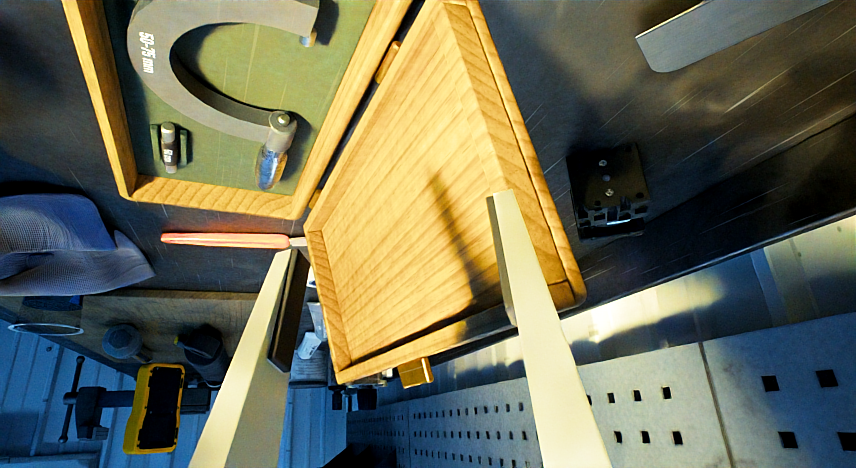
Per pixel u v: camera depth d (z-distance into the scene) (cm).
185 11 18.2
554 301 13.7
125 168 27.9
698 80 26.6
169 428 116.9
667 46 22.6
